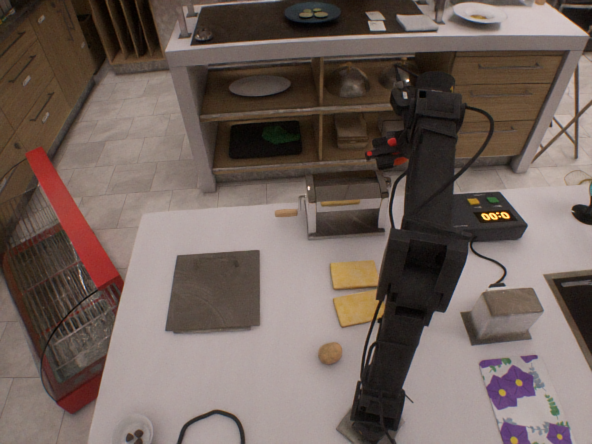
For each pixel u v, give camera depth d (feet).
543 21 6.356
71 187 8.526
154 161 8.981
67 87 9.632
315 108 6.976
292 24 6.395
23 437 5.119
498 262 3.113
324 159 8.044
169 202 8.074
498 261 3.143
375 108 7.033
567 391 2.429
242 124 8.822
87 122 10.222
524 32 6.045
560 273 3.023
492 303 2.513
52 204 5.252
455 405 2.428
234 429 2.397
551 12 6.640
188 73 6.345
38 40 8.396
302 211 3.598
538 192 3.642
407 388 2.519
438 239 1.394
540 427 2.289
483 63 6.413
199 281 3.116
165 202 8.079
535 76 6.613
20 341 6.102
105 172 8.808
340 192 3.145
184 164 8.859
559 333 2.701
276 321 2.883
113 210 7.992
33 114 8.180
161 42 11.140
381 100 7.167
